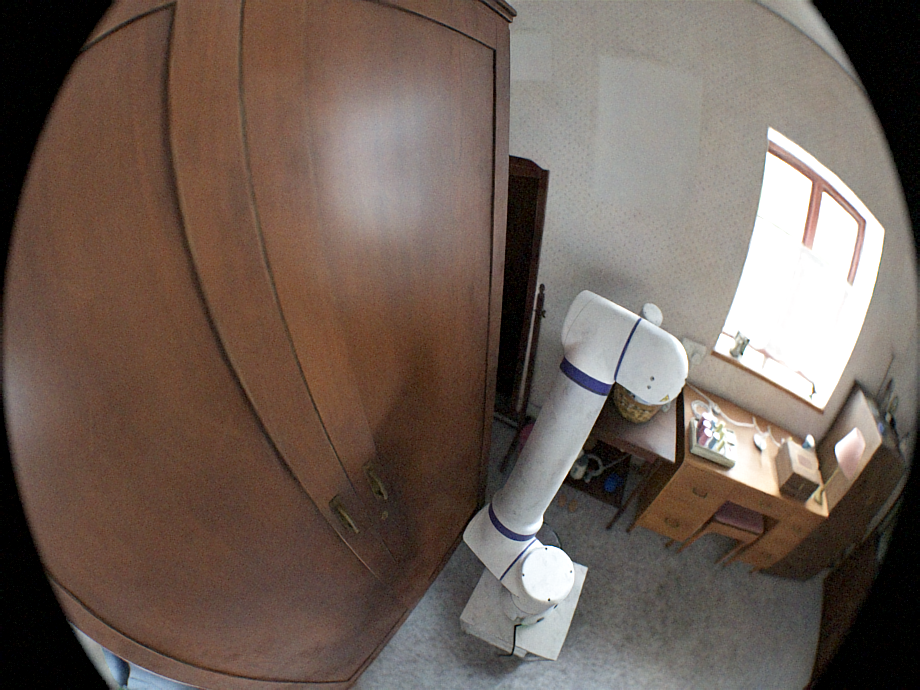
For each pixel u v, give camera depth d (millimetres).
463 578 1253
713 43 461
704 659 599
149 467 161
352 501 492
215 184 175
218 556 247
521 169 1122
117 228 99
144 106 77
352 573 564
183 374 197
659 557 1183
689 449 940
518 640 654
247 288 241
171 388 186
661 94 763
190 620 179
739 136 617
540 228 1188
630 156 995
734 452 821
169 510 182
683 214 962
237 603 272
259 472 307
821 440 659
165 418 181
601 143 1044
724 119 630
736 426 976
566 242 1383
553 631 664
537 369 1871
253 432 291
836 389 552
